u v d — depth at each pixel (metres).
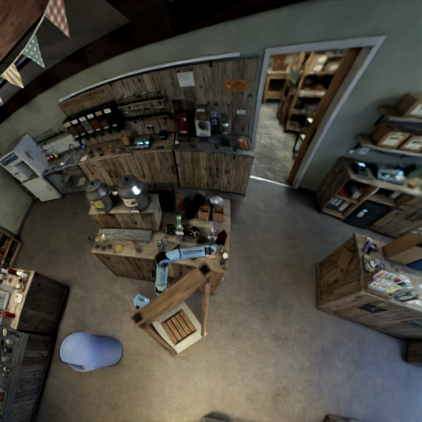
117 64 0.934
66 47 0.633
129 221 1.767
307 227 1.472
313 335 1.345
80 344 1.804
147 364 2.422
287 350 1.540
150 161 2.252
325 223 1.261
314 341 1.322
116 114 1.757
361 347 0.814
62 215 3.863
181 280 0.791
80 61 0.910
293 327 1.540
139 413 2.317
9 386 2.527
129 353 2.572
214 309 2.138
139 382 2.418
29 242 4.229
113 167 2.633
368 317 0.688
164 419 2.144
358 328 0.881
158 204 1.584
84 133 2.212
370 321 0.695
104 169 2.739
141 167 2.451
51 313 3.111
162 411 2.183
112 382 2.597
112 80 1.106
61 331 3.202
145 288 2.647
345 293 0.804
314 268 1.412
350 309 0.861
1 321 2.427
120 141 2.368
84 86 1.368
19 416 2.779
